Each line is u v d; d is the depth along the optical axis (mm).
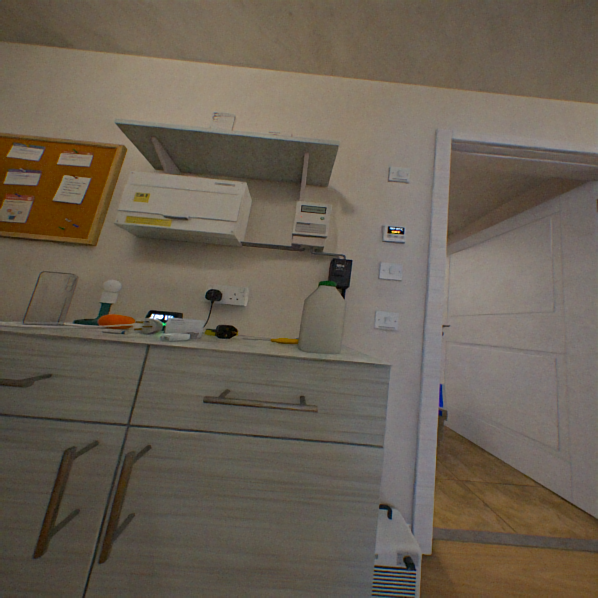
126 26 712
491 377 1145
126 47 769
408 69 759
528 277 1051
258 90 782
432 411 612
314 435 297
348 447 296
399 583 443
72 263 665
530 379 973
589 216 869
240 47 740
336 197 724
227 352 311
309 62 764
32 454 284
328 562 274
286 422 299
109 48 776
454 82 785
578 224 898
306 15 649
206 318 650
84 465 284
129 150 730
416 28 656
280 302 663
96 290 654
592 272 834
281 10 643
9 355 303
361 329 657
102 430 291
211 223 593
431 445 598
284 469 290
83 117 746
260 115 766
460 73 757
